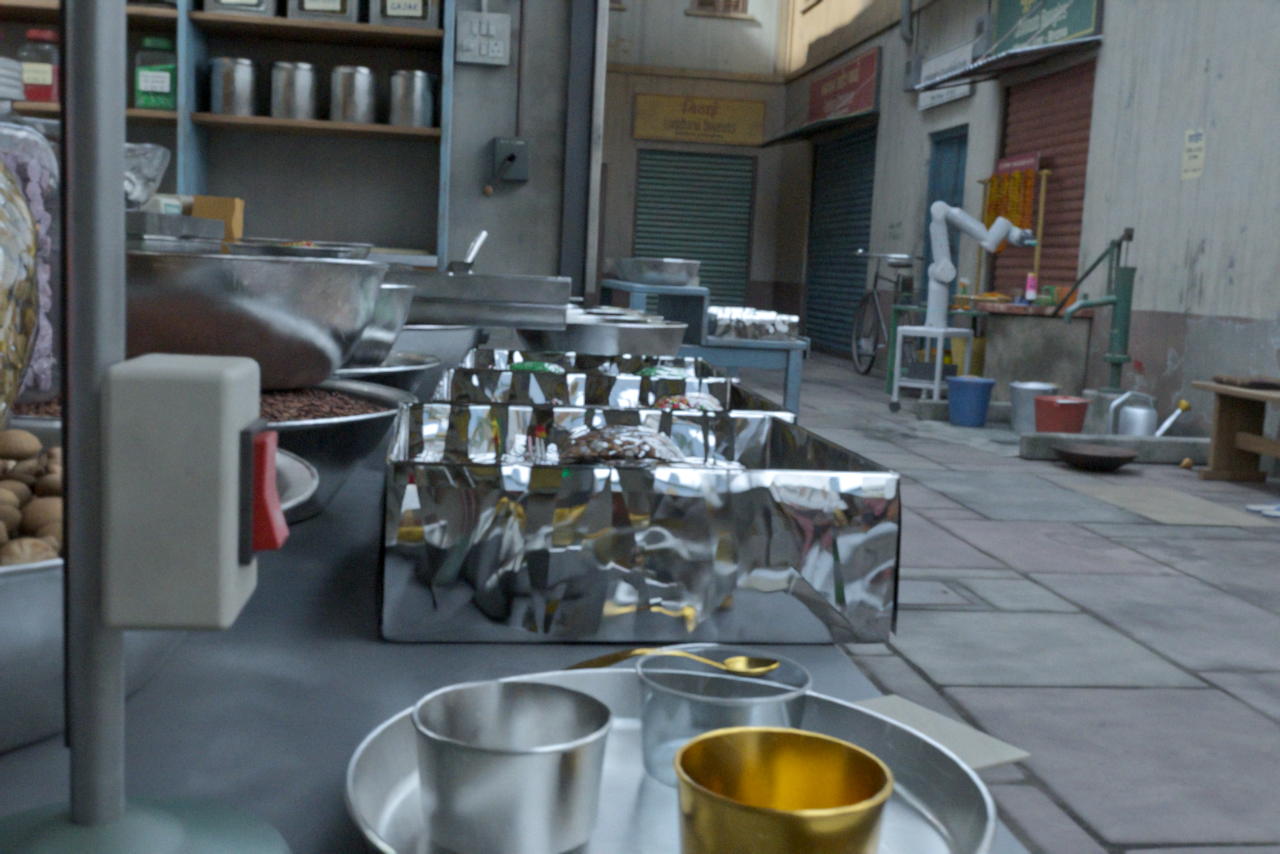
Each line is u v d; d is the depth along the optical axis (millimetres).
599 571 579
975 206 9870
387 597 567
